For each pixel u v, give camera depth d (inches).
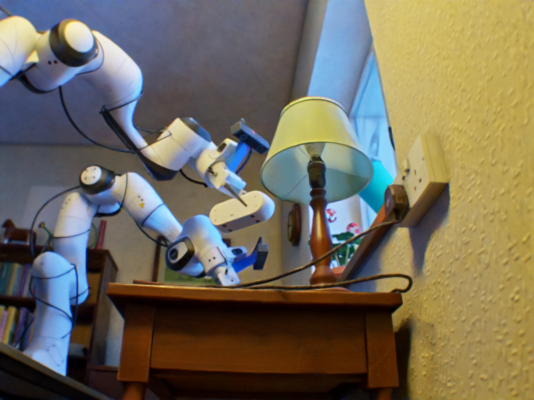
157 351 28.48
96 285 103.25
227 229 43.56
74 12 85.71
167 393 39.42
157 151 45.73
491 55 20.88
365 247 39.17
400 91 34.09
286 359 28.76
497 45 20.27
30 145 123.11
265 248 50.81
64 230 54.95
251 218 42.16
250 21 88.54
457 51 24.59
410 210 28.38
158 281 105.53
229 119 114.51
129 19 87.83
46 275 49.26
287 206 104.90
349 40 69.96
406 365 30.17
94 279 103.94
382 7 38.59
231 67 99.37
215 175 45.33
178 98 108.01
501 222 19.89
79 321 98.66
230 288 29.57
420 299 28.78
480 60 22.00
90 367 76.61
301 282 79.18
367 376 28.63
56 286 50.06
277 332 29.62
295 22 88.55
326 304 29.43
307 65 82.35
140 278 106.02
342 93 80.34
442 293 25.65
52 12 85.36
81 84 103.53
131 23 88.71
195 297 29.03
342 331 29.89
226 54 96.12
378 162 42.02
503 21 19.60
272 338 29.40
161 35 91.57
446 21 25.92
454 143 25.02
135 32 90.75
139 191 56.67
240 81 103.06
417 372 28.20
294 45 93.70
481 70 21.92
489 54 21.07
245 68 99.59
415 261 30.05
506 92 19.62
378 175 40.97
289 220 88.54
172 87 104.80
